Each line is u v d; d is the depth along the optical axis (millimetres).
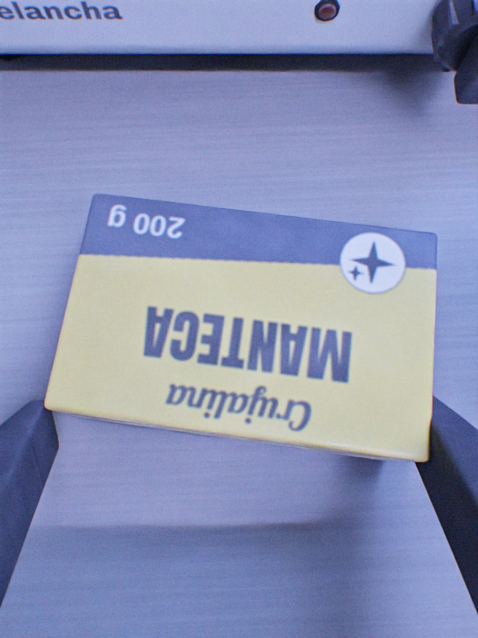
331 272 134
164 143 185
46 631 144
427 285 132
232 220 138
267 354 128
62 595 146
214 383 126
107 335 130
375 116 187
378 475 154
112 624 144
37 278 172
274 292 133
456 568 147
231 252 136
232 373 127
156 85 192
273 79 192
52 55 196
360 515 151
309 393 125
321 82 191
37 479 122
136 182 181
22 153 185
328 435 123
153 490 153
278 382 126
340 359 128
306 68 193
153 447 157
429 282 133
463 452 113
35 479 121
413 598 145
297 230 137
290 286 133
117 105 190
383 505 151
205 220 138
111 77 193
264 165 182
